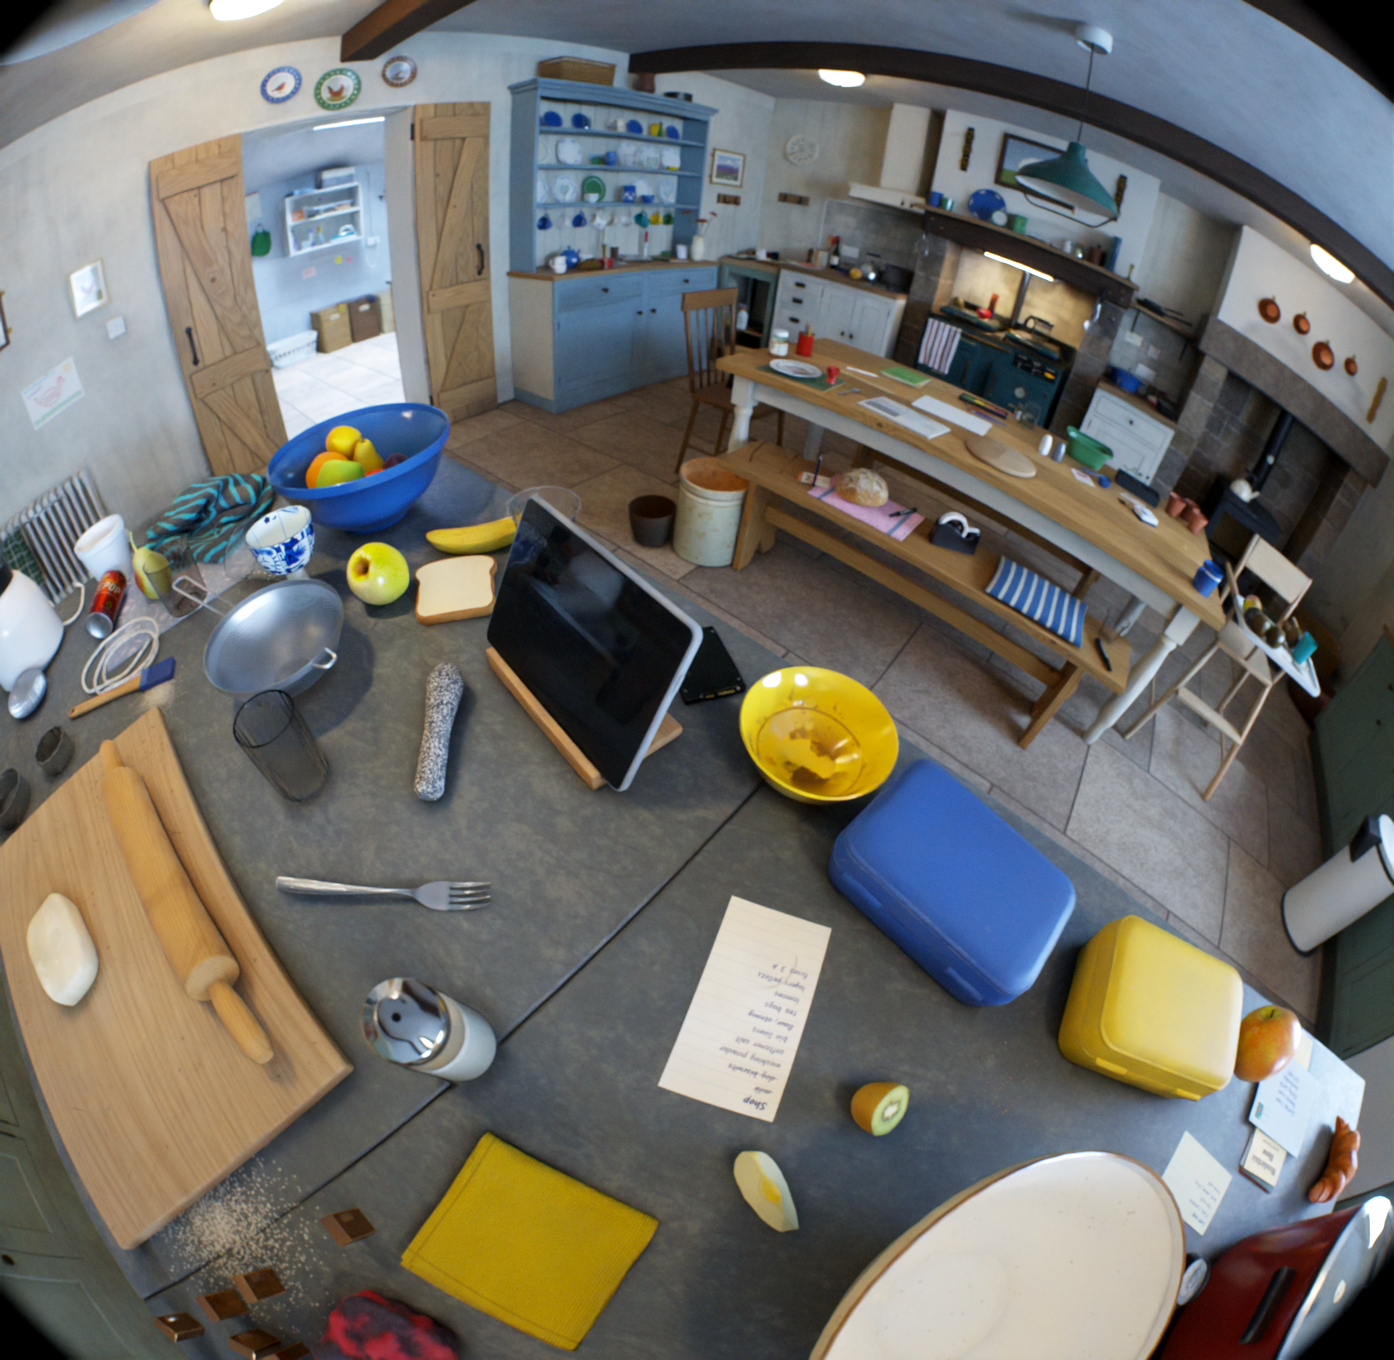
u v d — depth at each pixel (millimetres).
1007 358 2943
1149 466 2687
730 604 2128
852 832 428
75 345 1133
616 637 471
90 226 846
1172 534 1524
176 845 387
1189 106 657
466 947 402
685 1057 361
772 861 481
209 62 700
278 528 609
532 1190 272
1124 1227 175
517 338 3060
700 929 435
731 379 2499
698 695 594
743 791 528
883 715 527
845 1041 374
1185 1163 242
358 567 608
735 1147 315
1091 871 480
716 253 3912
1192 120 740
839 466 3054
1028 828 515
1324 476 1952
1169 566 1340
